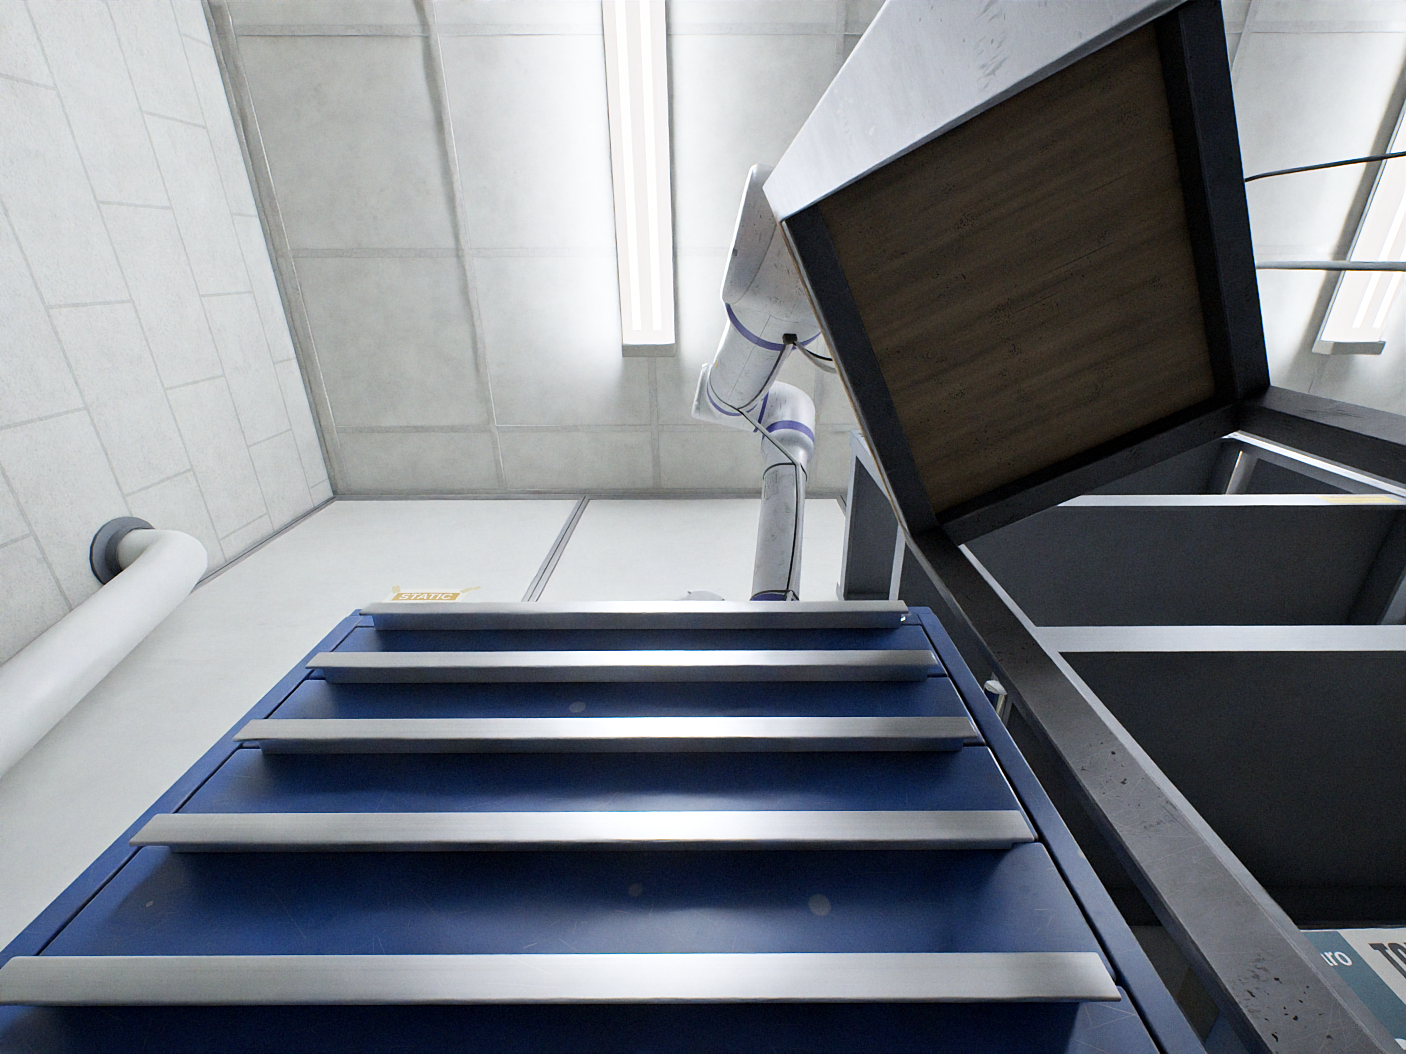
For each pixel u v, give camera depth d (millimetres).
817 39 1836
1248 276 542
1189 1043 323
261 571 1828
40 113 1367
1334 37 1837
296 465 2197
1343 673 728
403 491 2400
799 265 557
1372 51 1851
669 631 681
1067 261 566
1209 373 607
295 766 501
